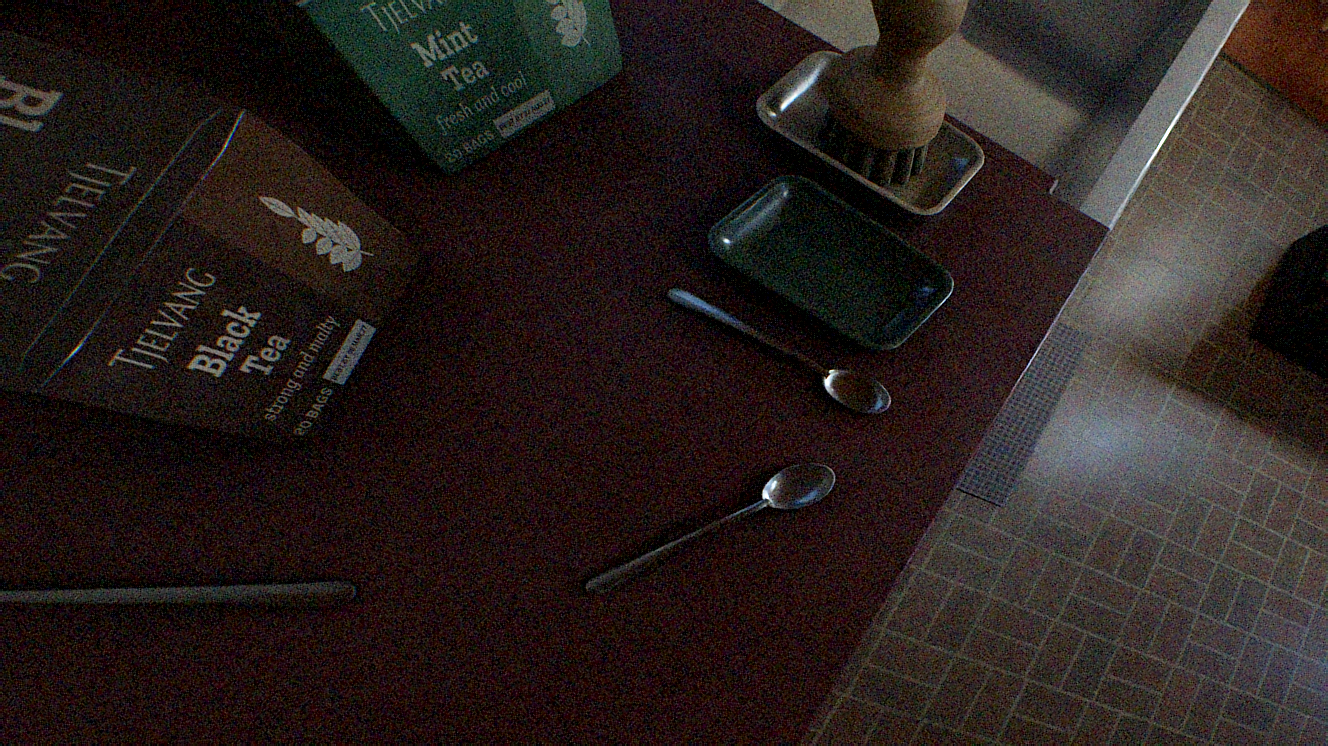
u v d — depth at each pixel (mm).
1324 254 1564
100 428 180
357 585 194
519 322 221
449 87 194
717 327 244
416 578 199
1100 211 369
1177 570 1414
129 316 131
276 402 175
